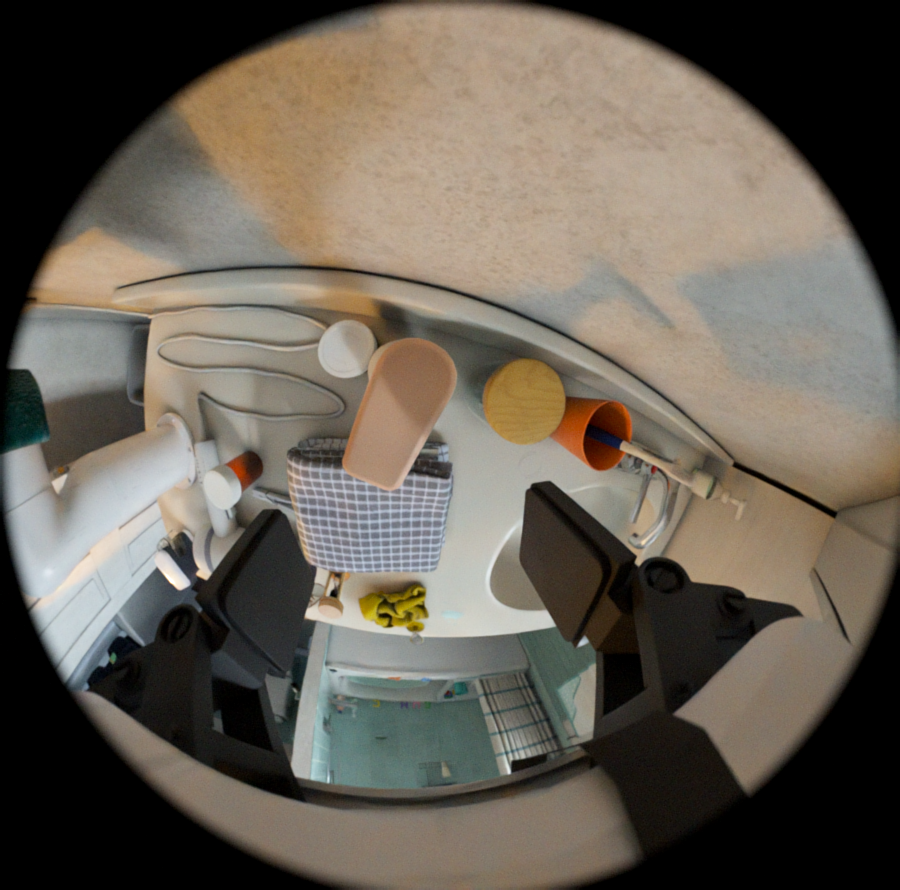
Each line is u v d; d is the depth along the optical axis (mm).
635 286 78
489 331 198
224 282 119
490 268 119
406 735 1029
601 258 71
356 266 143
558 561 53
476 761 856
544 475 337
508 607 426
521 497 340
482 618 419
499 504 337
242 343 207
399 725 1111
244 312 198
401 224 84
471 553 356
